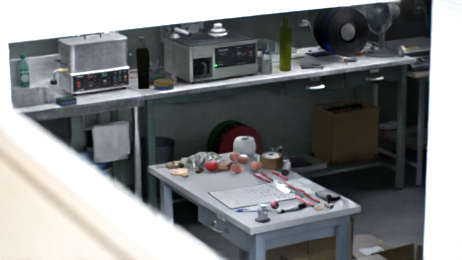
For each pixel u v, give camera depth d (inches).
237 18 291.96
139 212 10.45
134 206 10.59
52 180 11.78
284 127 306.00
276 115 303.98
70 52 254.75
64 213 11.61
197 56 265.51
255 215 185.22
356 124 300.23
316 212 186.23
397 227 274.90
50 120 252.32
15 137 12.71
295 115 306.74
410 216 281.82
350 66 282.54
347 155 301.12
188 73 266.26
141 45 260.65
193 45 264.65
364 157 303.86
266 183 199.68
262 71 274.85
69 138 255.69
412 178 309.11
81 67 256.35
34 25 78.58
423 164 320.43
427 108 327.01
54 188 11.76
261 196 193.27
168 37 273.42
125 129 258.66
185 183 200.42
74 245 11.49
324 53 295.55
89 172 11.47
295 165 295.10
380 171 315.03
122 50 260.03
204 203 192.37
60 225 11.76
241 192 195.26
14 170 12.82
